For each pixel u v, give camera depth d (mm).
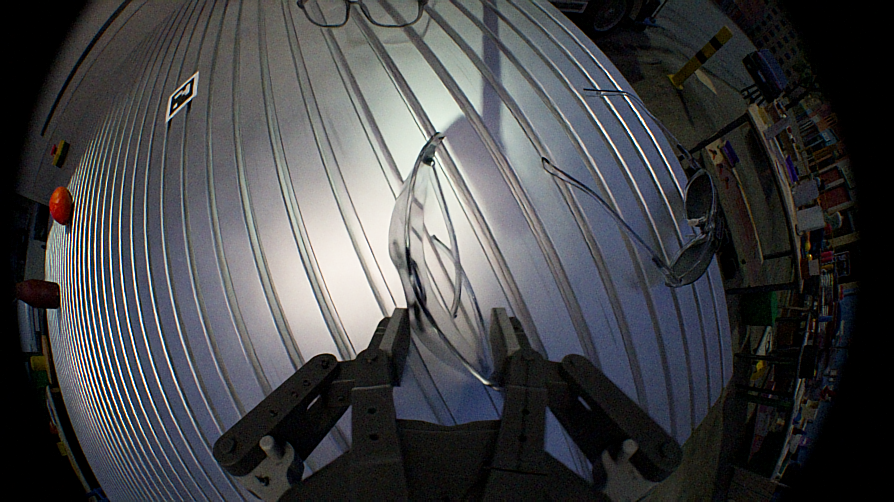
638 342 161
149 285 148
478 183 174
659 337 167
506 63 195
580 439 66
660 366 158
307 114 178
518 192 183
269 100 193
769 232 1265
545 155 186
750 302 974
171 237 157
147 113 179
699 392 153
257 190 167
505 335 103
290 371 148
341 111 179
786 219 484
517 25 207
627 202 178
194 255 156
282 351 150
